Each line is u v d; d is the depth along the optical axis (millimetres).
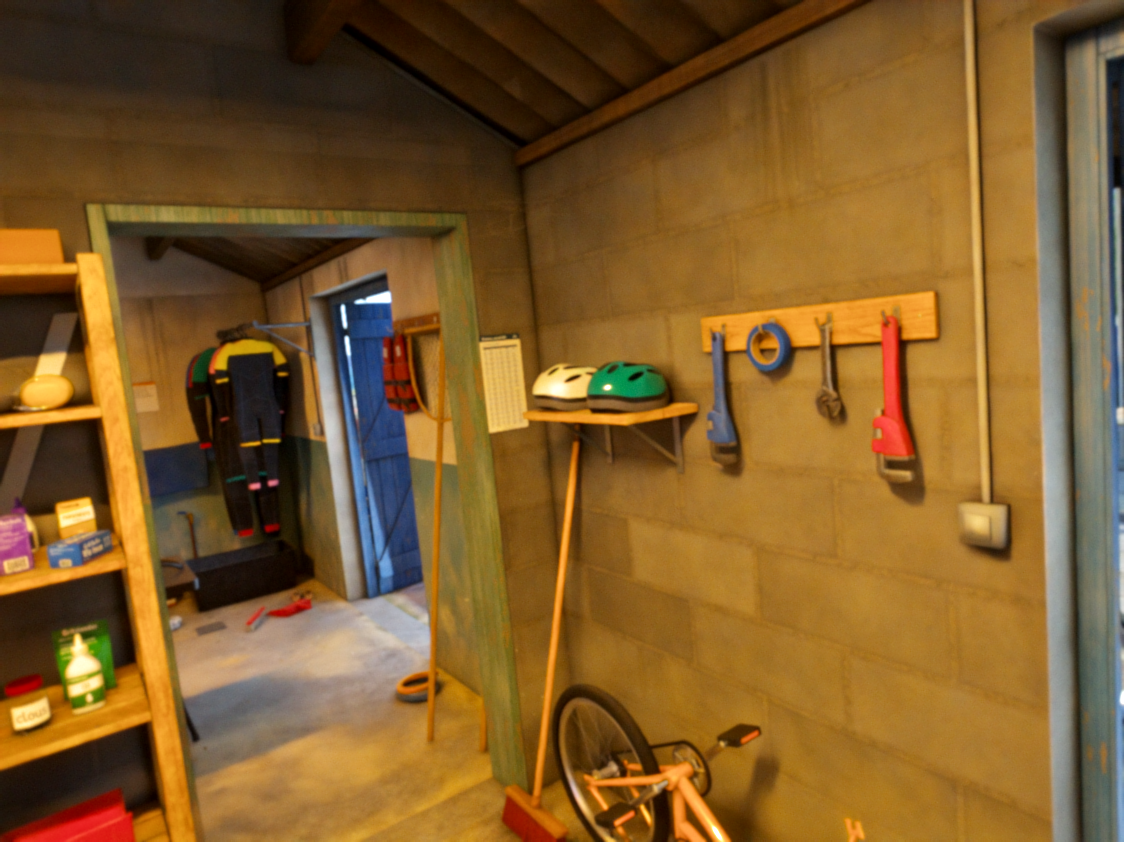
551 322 2500
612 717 1963
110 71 1818
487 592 2578
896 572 1568
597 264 2252
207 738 3265
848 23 1484
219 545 5487
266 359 4843
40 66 1736
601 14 1832
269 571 5257
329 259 4264
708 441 1970
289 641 4337
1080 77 1284
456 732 3109
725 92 1761
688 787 1763
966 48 1294
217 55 1958
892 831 1667
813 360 1664
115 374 1536
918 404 1475
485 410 2465
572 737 2728
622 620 2405
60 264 1477
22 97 1718
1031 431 1310
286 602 5071
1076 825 1441
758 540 1874
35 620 1763
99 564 1531
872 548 1607
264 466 5213
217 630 4637
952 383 1414
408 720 3252
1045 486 1310
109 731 1551
